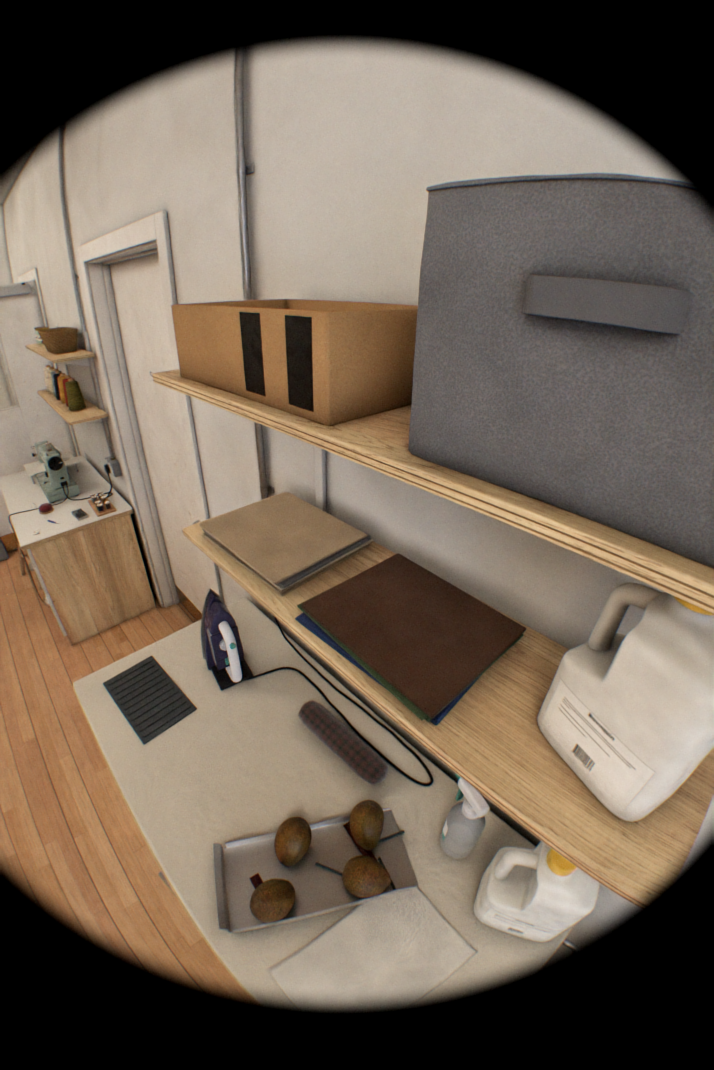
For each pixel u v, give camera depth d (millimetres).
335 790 940
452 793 932
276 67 656
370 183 627
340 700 1158
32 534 2166
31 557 2134
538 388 291
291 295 856
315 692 1180
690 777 442
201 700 1148
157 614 2737
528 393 298
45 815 1592
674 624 352
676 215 193
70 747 1891
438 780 960
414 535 830
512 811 434
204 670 1240
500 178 255
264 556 793
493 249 278
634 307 219
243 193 826
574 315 245
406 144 559
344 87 585
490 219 272
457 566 775
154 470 2262
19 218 2780
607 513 285
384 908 727
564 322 262
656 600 379
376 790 941
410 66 496
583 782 449
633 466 260
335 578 789
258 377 551
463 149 506
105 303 1888
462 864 797
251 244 892
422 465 384
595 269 237
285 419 505
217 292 1056
